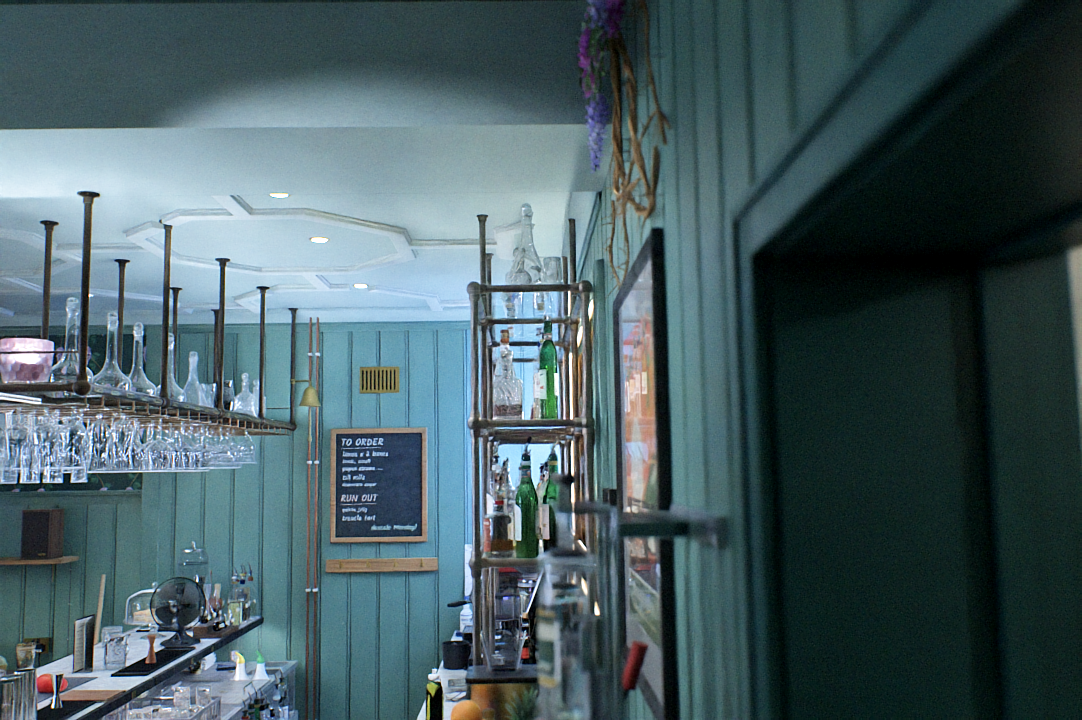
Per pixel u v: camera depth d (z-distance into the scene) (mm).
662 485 1774
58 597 5809
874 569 1007
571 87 2594
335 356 5989
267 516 5880
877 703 993
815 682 994
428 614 5832
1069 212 864
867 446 1021
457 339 6013
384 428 5927
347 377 5976
